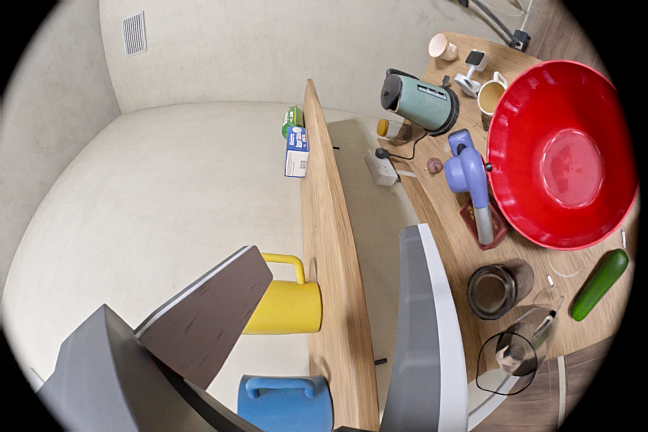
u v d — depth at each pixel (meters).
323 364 0.175
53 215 0.264
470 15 0.393
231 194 0.466
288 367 0.252
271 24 0.568
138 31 0.394
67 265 0.217
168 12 0.388
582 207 0.095
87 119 0.468
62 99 0.256
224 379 0.217
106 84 0.512
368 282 0.377
